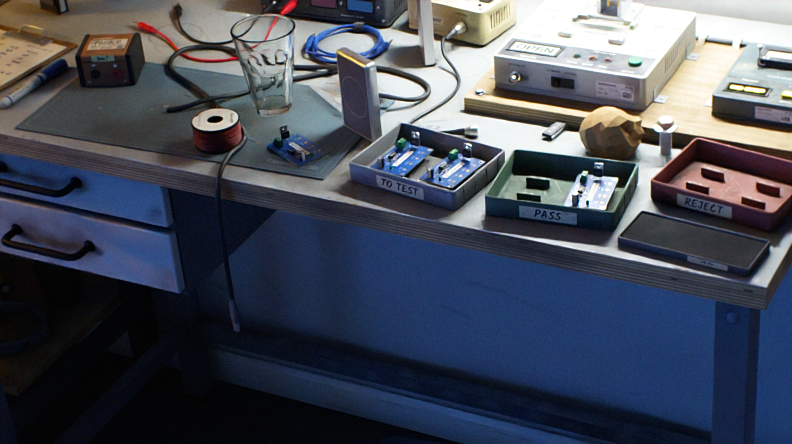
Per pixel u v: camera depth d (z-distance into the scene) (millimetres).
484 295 2775
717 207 1861
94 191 2195
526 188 1950
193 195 2204
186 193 2188
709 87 2088
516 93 2114
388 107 2144
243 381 3141
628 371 2720
